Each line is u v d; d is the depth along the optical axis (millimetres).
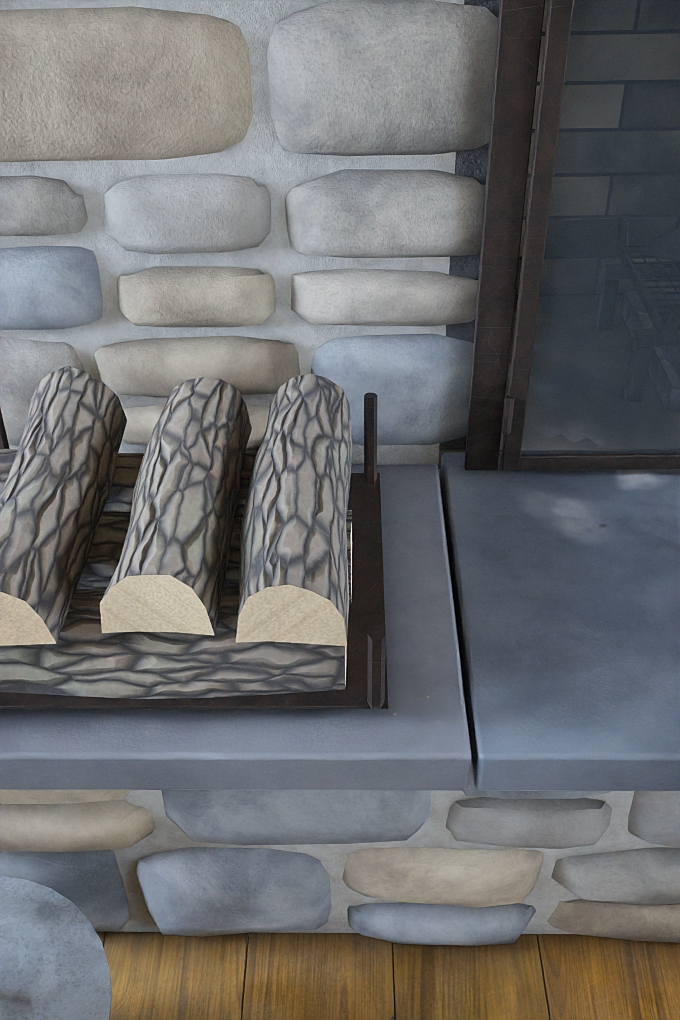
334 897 1183
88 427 1084
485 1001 1161
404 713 965
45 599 903
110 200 1109
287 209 1117
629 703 970
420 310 1165
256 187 1093
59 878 1139
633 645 1031
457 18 986
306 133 1043
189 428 1057
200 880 1120
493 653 1026
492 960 1200
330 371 1224
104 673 942
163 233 1114
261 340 1218
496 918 1172
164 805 1076
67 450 1035
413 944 1218
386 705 942
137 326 1212
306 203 1093
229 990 1177
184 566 892
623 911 1173
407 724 955
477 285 1156
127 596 889
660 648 1027
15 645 943
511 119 1008
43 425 1067
